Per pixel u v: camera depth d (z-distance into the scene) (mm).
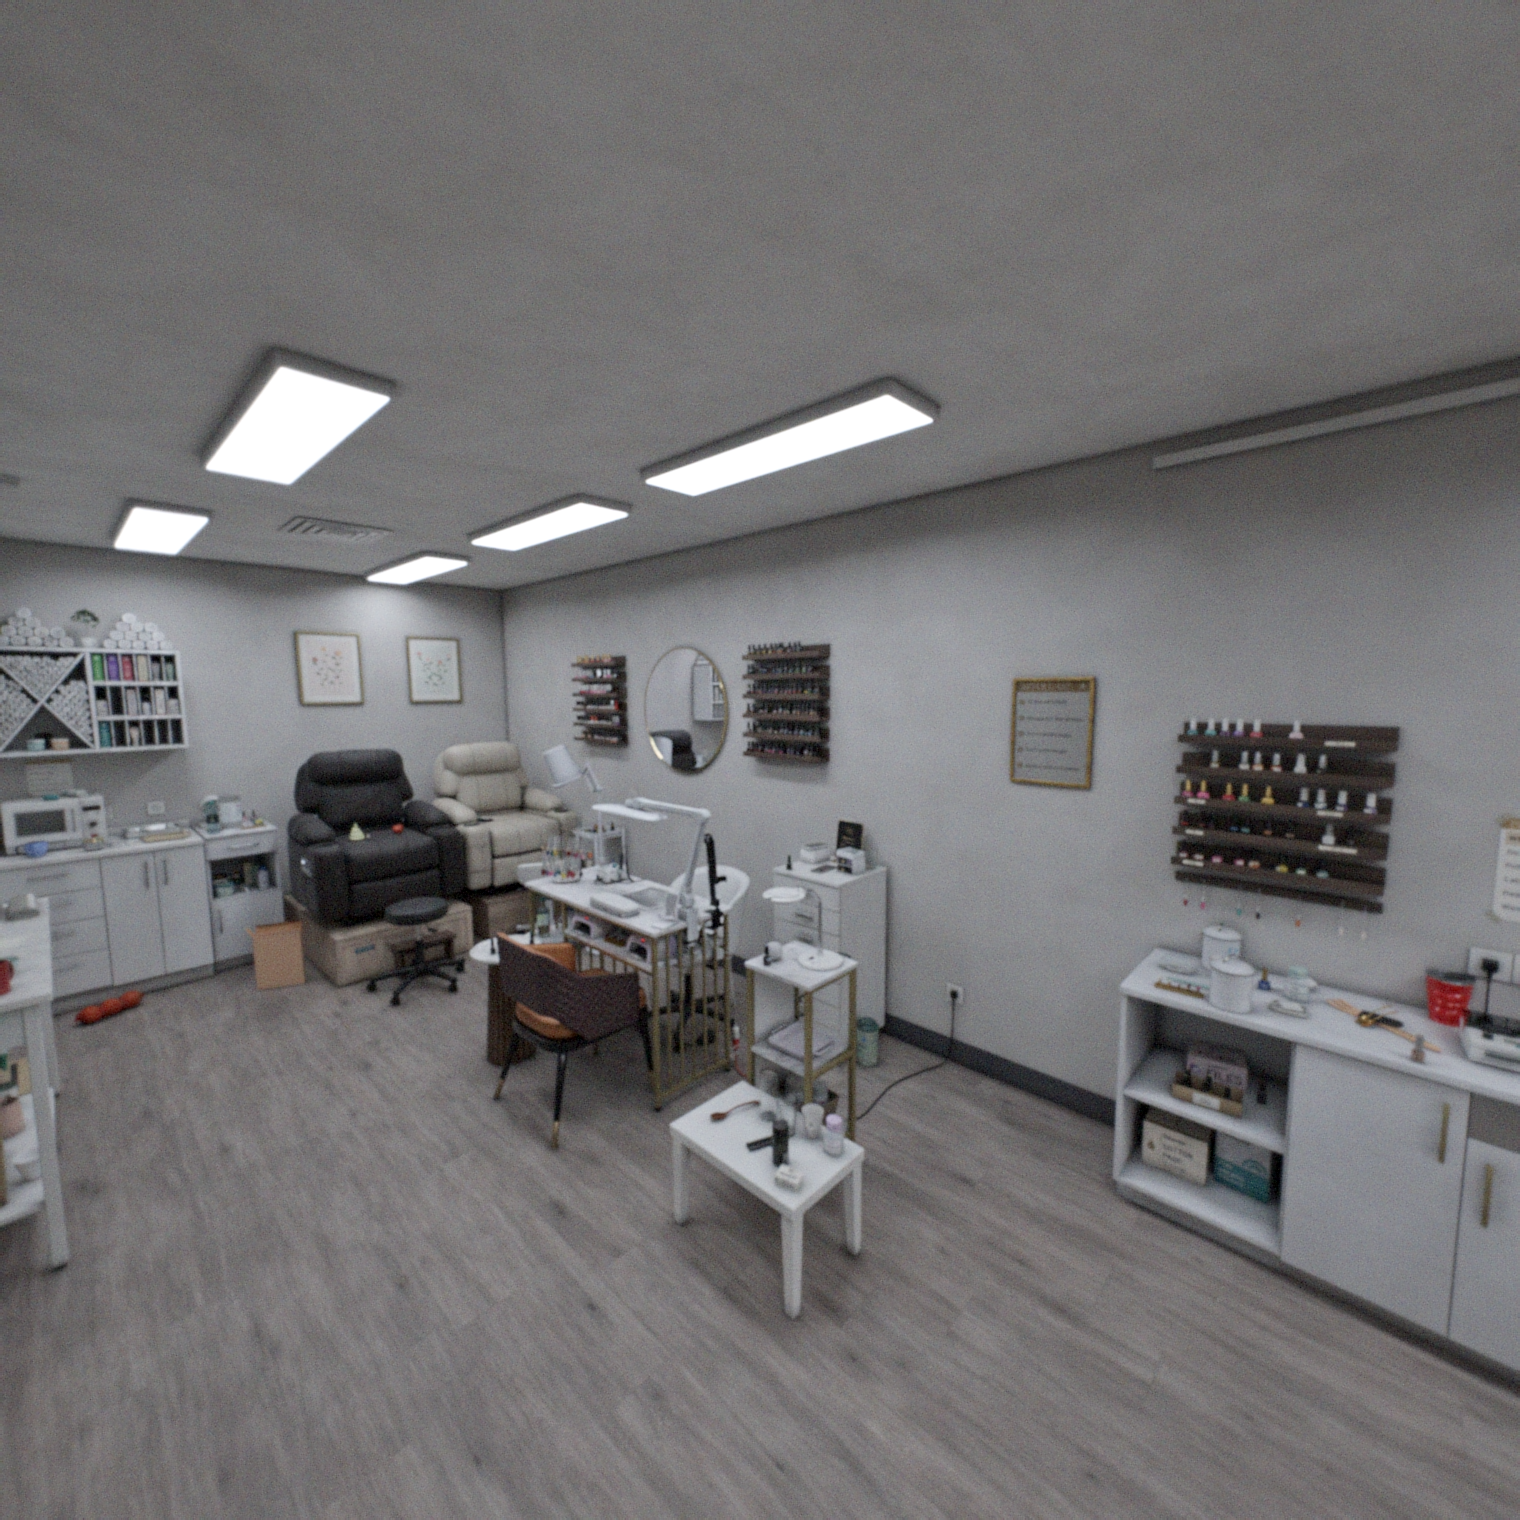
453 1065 3296
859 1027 3253
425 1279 2108
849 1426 1682
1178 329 1721
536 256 1410
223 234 1343
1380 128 1113
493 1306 2013
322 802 4589
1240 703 2392
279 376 1849
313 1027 3683
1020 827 2972
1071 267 1461
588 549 4344
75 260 1426
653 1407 1729
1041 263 1446
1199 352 1841
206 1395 1776
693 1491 1551
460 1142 2737
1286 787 2323
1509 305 1639
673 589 4452
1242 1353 1863
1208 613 2435
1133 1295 2037
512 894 5044
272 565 4850
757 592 3937
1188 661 2489
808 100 1043
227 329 1692
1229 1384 1782
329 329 1692
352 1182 2524
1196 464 2425
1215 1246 2213
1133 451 2557
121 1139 2786
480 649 5983
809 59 976
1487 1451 1635
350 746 5300
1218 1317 1967
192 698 4600
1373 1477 1580
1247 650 2366
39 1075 2101
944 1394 1756
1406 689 2102
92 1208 2419
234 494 3101
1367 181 1228
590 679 5035
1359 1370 1820
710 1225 2304
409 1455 1630
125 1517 1523
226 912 4413
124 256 1412
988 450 2579
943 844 3238
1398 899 2154
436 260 1422
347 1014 3826
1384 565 2114
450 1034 3592
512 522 3541
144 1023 3752
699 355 1828
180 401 2110
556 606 5467
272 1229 2311
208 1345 1909
